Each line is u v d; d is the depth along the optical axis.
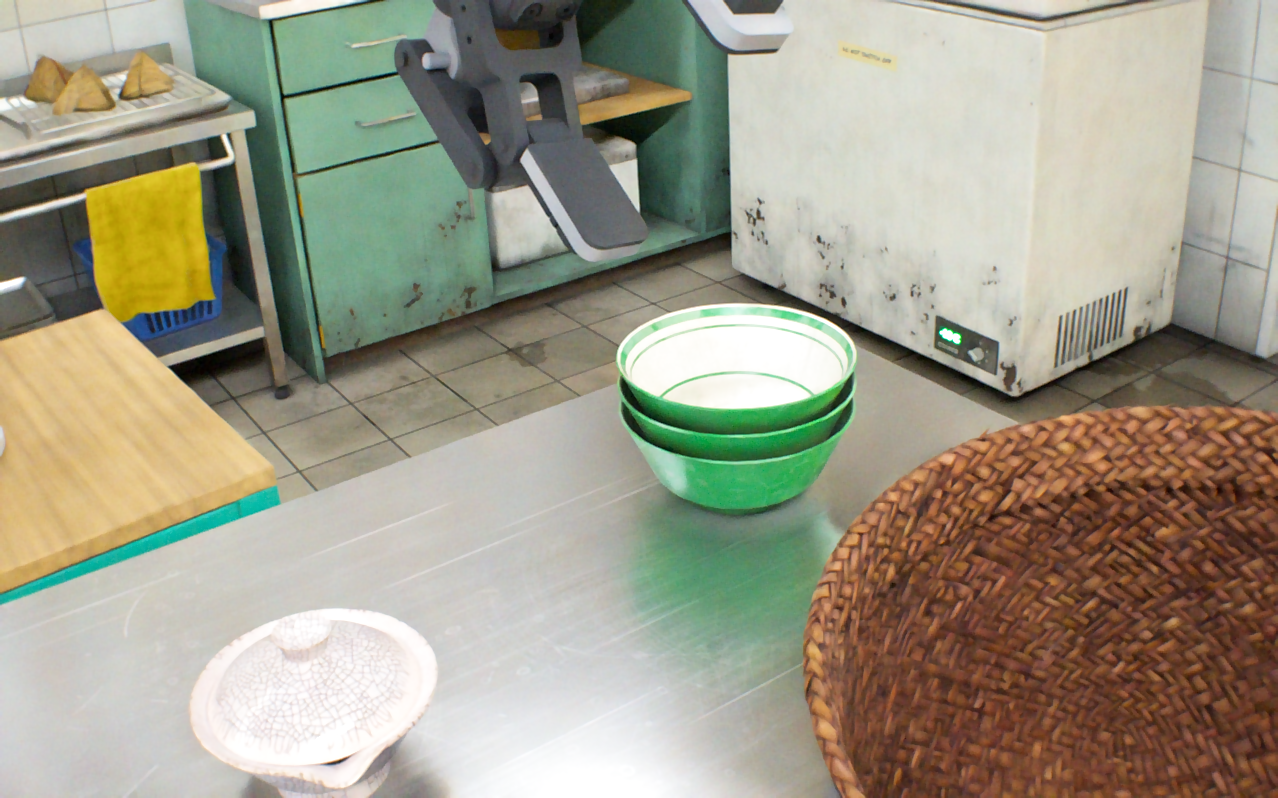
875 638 0.479
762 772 0.581
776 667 0.647
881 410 0.882
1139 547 0.541
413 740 0.612
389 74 3.037
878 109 2.573
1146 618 0.553
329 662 0.557
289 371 2.891
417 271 2.843
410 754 0.603
